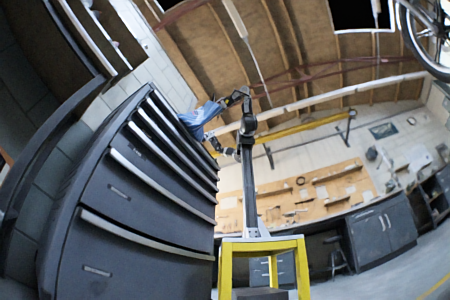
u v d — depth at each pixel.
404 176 1.839
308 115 4.129
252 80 3.416
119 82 0.927
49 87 0.398
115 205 0.334
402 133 2.273
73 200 0.230
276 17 2.387
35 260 0.178
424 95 1.954
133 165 0.402
